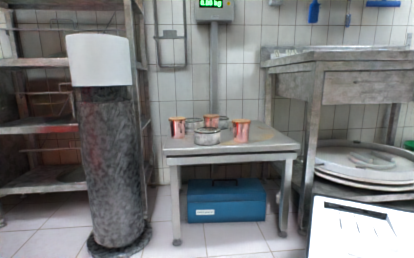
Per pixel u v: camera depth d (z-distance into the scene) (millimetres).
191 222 1305
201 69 1618
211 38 1527
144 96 1623
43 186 1295
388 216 928
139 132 1245
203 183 1404
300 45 1644
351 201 1029
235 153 1072
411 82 1084
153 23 1524
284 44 1632
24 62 1146
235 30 1581
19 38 1471
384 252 749
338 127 1813
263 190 1306
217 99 1615
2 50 1478
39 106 1573
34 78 1531
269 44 1622
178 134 1158
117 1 1366
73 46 884
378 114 1820
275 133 1250
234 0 1538
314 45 1653
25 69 1514
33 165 1659
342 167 1259
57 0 1335
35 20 1457
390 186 1197
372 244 773
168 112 1663
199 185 1378
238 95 1683
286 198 1137
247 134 1073
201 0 1442
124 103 983
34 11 1446
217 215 1299
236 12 1556
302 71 1158
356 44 1680
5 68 1325
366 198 1184
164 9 1511
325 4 1598
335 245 788
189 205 1281
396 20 1668
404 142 1842
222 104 1687
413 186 1194
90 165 991
